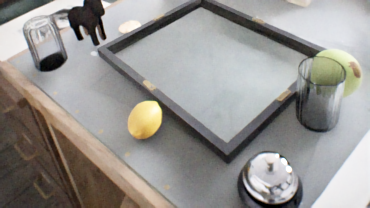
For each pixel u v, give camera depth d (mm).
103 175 1038
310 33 746
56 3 1249
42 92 657
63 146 894
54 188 1249
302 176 466
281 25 782
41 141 1021
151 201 455
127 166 507
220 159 499
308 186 454
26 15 1185
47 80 683
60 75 693
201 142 527
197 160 501
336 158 485
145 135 518
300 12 823
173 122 565
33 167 1393
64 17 1163
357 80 539
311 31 753
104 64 712
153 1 930
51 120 626
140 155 516
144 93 623
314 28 761
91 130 565
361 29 744
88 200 1017
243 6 869
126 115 587
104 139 547
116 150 527
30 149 1238
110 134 554
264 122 528
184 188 465
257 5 867
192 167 492
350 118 543
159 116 541
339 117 546
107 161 513
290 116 556
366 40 710
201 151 513
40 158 1171
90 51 755
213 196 453
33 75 698
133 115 526
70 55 749
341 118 544
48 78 688
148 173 489
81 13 750
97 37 767
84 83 666
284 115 559
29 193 1448
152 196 461
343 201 431
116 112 594
